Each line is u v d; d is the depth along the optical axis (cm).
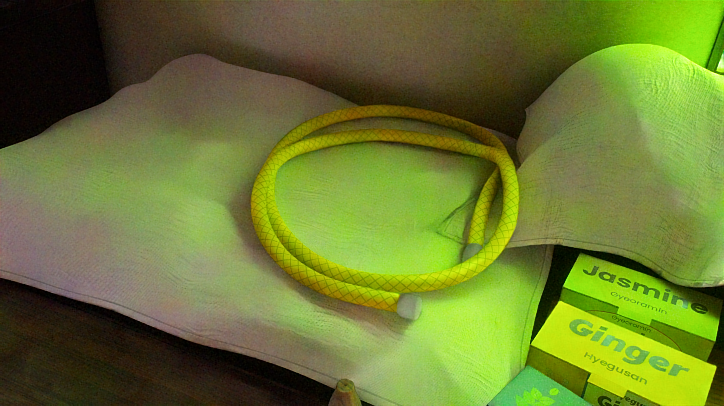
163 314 72.1
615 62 77.8
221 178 84.5
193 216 76.6
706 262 71.5
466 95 107.8
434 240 76.7
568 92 81.0
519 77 102.8
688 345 68.1
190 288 72.2
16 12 110.4
